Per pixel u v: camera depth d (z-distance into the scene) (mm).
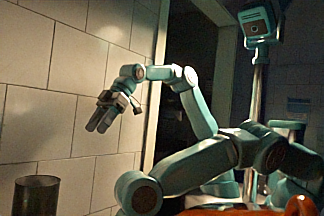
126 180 380
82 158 798
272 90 2516
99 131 676
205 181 415
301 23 2422
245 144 442
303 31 2405
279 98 2471
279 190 731
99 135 850
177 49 3255
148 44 1037
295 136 941
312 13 2374
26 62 637
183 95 1015
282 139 476
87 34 785
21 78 629
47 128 694
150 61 1055
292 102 2397
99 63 831
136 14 965
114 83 754
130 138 981
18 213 540
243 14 830
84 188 812
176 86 997
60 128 727
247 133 489
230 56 1901
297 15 2449
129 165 986
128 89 763
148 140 1057
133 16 952
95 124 739
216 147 428
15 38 612
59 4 701
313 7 2374
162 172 393
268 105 2525
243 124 524
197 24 3112
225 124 1872
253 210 318
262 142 472
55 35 697
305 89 2345
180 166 397
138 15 975
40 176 636
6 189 616
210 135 996
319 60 2301
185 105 1012
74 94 761
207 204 360
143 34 1007
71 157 764
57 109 716
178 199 2929
